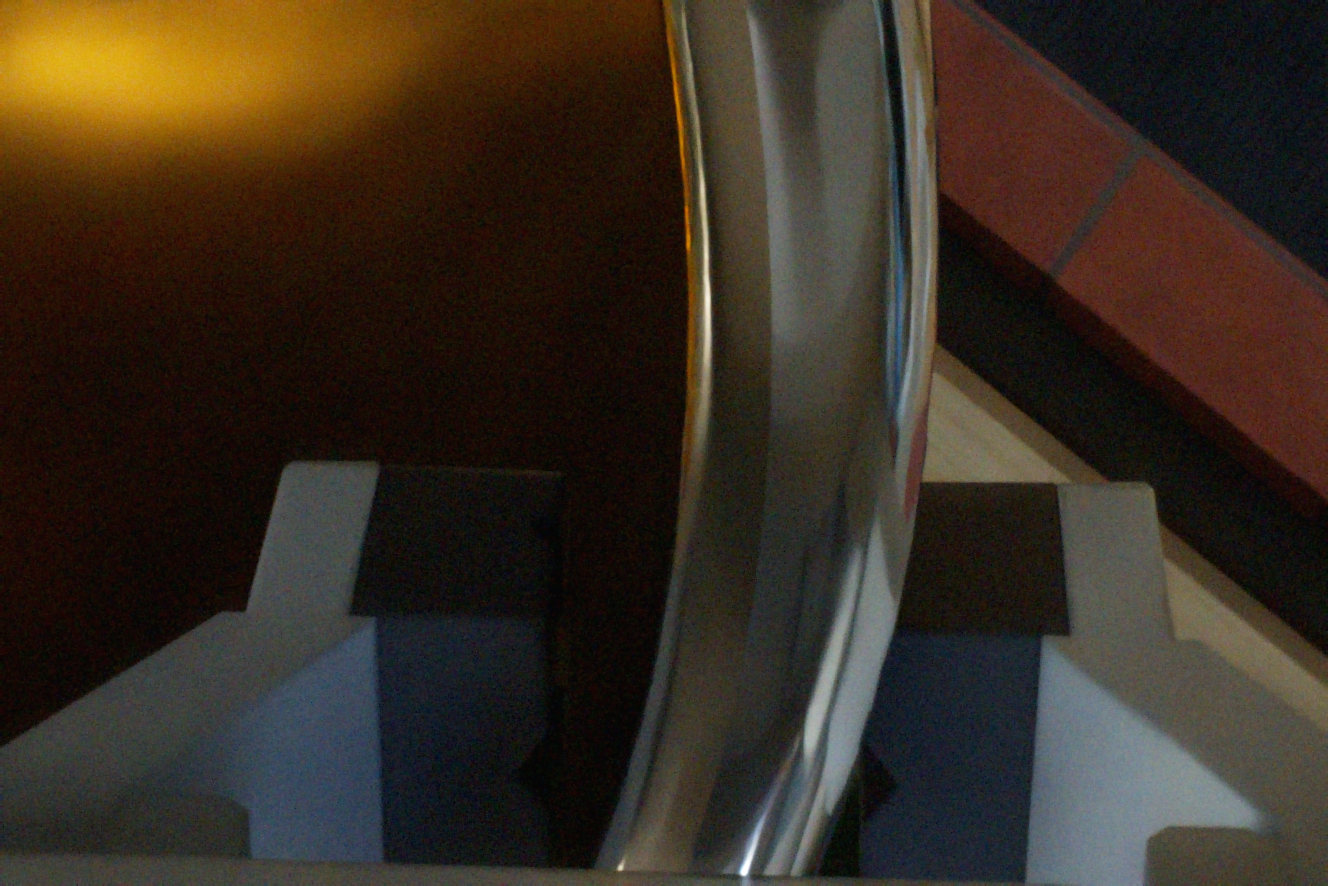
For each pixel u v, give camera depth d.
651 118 0.275
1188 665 0.173
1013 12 1.979
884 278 0.150
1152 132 1.975
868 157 0.146
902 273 0.150
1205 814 0.166
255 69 0.337
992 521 0.186
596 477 0.233
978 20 2.008
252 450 0.287
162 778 0.165
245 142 0.328
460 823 0.183
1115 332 2.102
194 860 0.146
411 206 0.304
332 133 0.323
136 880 0.144
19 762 0.164
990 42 2.011
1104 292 2.086
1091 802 0.175
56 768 0.164
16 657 0.280
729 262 0.149
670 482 0.209
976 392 2.027
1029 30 1.982
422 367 0.280
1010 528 0.185
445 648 0.178
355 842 0.181
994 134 2.057
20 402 0.306
